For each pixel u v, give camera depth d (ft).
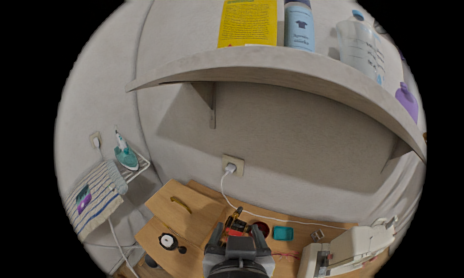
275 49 0.180
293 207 1.321
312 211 1.232
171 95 1.263
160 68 0.307
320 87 0.299
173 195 1.195
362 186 0.789
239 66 0.230
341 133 0.744
